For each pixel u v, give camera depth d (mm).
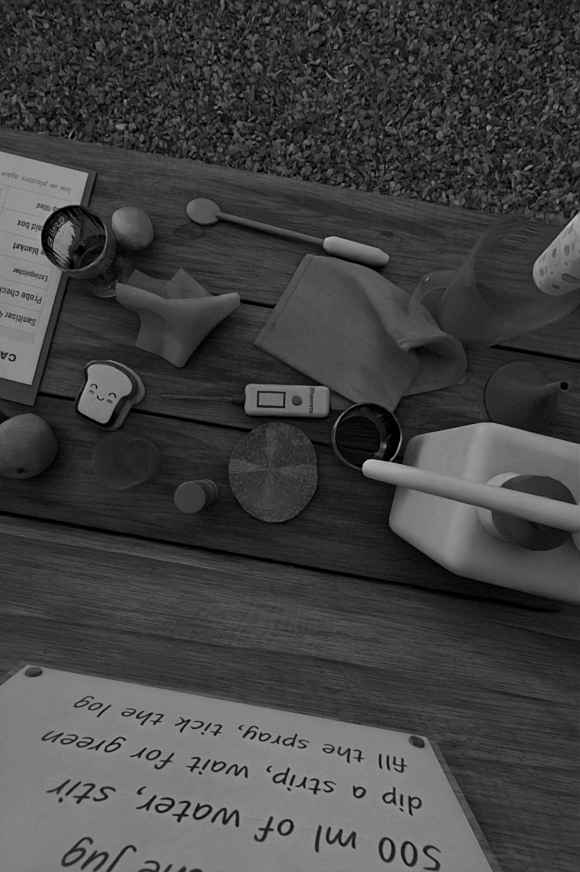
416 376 600
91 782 170
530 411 568
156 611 380
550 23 1502
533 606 596
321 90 1494
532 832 201
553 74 1494
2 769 168
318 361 600
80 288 608
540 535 318
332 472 600
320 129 1490
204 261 610
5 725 192
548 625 562
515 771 238
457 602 585
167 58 1491
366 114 1486
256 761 197
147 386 603
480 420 603
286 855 153
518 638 466
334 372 597
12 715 199
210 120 1484
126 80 1507
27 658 262
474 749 251
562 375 605
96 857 140
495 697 321
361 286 573
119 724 206
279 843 157
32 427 546
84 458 600
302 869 149
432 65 1498
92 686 232
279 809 173
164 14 1498
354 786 193
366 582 600
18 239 605
